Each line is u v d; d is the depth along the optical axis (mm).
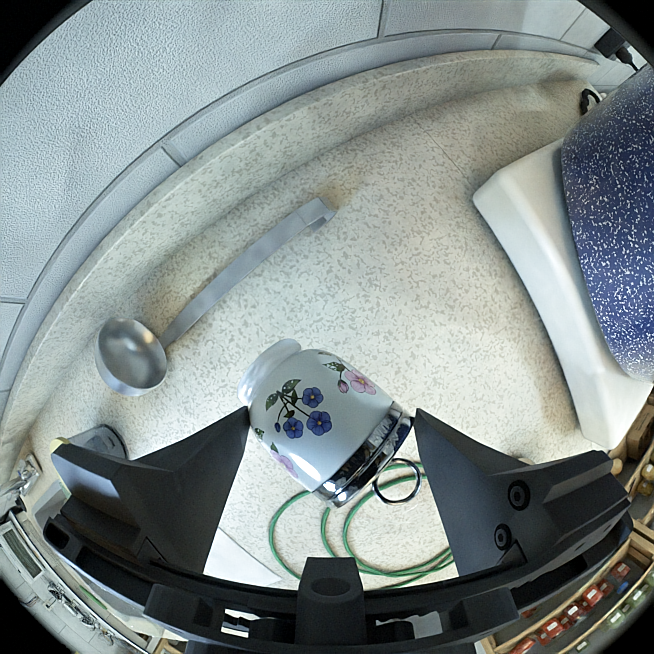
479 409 283
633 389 201
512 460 70
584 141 140
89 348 275
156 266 269
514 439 283
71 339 234
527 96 286
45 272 152
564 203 199
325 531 280
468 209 283
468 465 74
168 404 277
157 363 269
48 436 272
